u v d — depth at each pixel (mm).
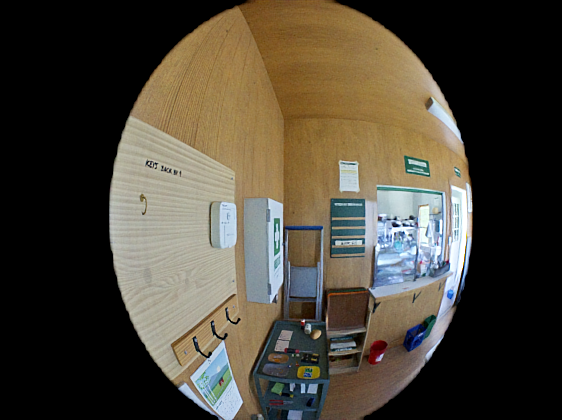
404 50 505
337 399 1099
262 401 730
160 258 285
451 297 1843
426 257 4479
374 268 1765
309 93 1462
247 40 672
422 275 1730
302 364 868
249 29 649
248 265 849
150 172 250
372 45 688
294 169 1955
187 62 288
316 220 1917
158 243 283
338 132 1892
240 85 711
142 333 143
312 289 1773
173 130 328
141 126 186
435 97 781
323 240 1904
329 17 537
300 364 869
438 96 705
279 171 1745
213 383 383
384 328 1769
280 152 1789
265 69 1099
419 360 1007
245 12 457
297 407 731
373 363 1529
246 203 853
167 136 292
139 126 178
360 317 1606
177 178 352
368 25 473
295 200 1949
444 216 1735
